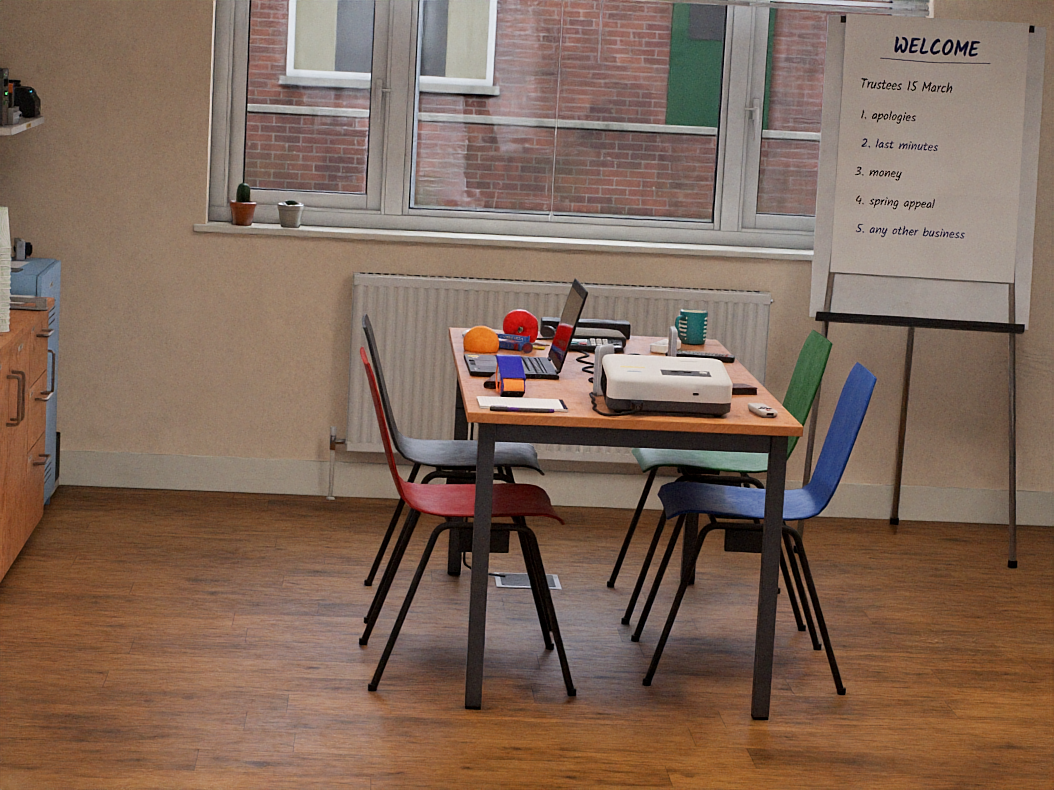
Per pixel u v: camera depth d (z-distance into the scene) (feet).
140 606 23.708
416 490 22.219
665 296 28.982
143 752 19.220
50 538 26.375
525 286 28.877
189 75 28.636
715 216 29.656
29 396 24.745
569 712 20.929
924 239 27.773
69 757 18.998
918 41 27.867
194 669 21.627
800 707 21.458
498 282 28.858
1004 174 27.745
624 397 20.657
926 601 25.650
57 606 23.539
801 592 23.335
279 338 29.123
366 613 23.905
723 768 19.607
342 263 29.038
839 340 29.483
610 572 26.194
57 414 29.111
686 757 19.843
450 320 28.884
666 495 22.734
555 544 27.408
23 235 28.795
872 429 29.657
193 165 28.785
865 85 27.885
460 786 18.806
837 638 23.918
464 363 23.099
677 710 21.163
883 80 27.874
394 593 24.765
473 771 19.189
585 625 23.897
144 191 28.797
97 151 28.703
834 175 27.908
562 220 29.565
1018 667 23.196
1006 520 29.843
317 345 29.159
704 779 19.299
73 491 28.854
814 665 22.875
